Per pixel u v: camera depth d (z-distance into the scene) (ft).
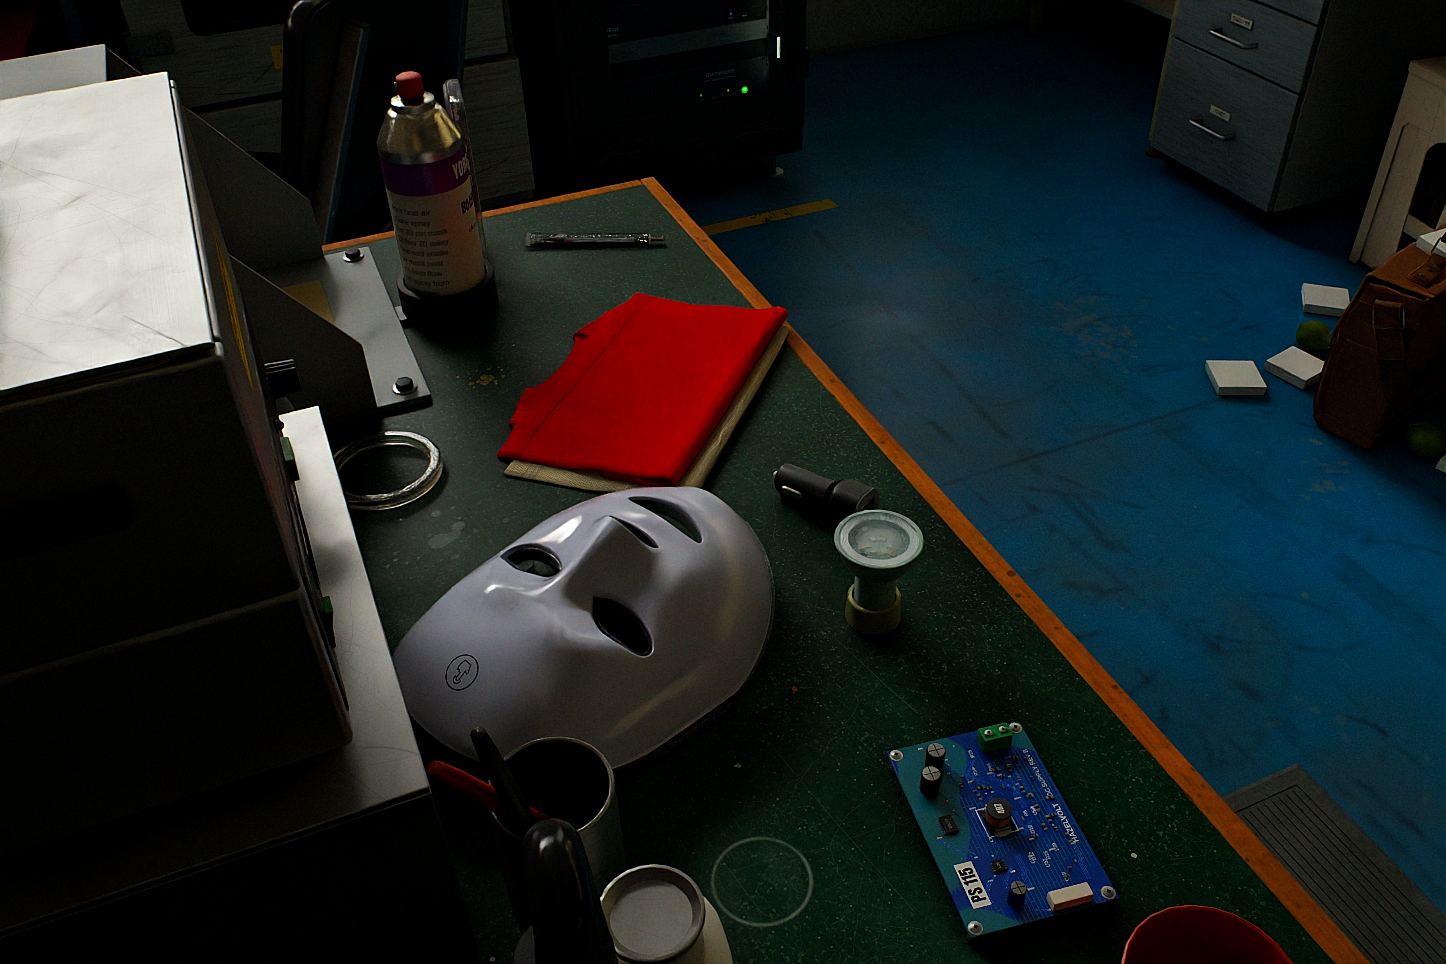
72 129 1.636
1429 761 5.113
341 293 3.325
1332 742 5.210
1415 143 7.754
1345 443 6.871
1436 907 4.564
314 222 3.425
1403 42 8.333
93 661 1.341
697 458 2.696
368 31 4.681
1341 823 4.871
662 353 3.008
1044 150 10.103
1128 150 10.073
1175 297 8.181
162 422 1.210
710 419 2.757
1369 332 6.497
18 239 1.379
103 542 1.260
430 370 3.046
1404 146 7.868
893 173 9.808
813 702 2.167
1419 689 5.428
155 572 1.307
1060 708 2.141
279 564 1.368
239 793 1.567
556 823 0.567
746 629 2.162
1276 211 8.823
